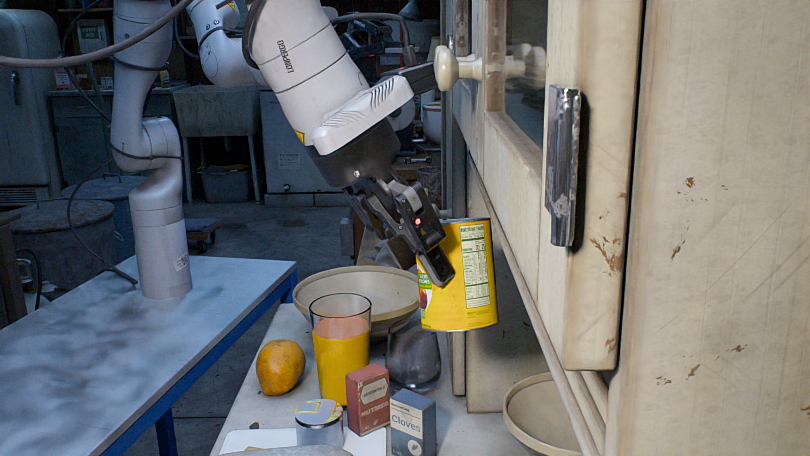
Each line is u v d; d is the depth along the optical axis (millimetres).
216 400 2616
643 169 205
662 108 199
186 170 5344
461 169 890
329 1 5602
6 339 1131
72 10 5347
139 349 1086
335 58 553
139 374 1009
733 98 198
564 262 224
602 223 213
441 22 1138
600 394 262
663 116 200
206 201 5490
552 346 354
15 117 5084
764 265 213
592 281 219
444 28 1139
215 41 975
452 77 477
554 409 916
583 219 213
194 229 4186
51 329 1165
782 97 198
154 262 1261
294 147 5166
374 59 855
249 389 1038
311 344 1177
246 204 5407
